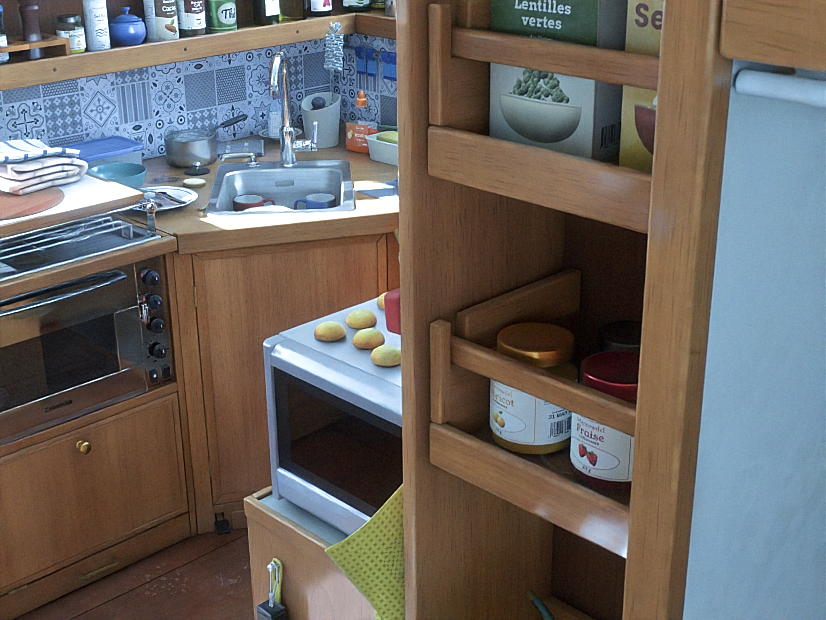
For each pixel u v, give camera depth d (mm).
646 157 857
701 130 459
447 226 997
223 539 3016
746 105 490
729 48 442
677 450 510
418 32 916
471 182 918
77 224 2717
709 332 518
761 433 580
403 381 1028
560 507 945
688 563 562
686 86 458
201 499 3006
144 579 2859
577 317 1128
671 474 515
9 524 2637
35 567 2716
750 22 433
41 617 2725
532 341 1006
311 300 2905
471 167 914
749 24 434
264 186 3243
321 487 1683
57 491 2703
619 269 1085
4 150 2738
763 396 571
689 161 466
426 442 1053
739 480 577
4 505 2616
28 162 2670
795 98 459
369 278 2929
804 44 421
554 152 857
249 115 3567
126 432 2795
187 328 2832
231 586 2830
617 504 908
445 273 1011
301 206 3268
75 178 2746
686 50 453
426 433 1050
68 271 2546
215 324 2854
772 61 432
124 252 2633
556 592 1265
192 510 3002
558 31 882
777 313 559
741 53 439
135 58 3068
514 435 1013
